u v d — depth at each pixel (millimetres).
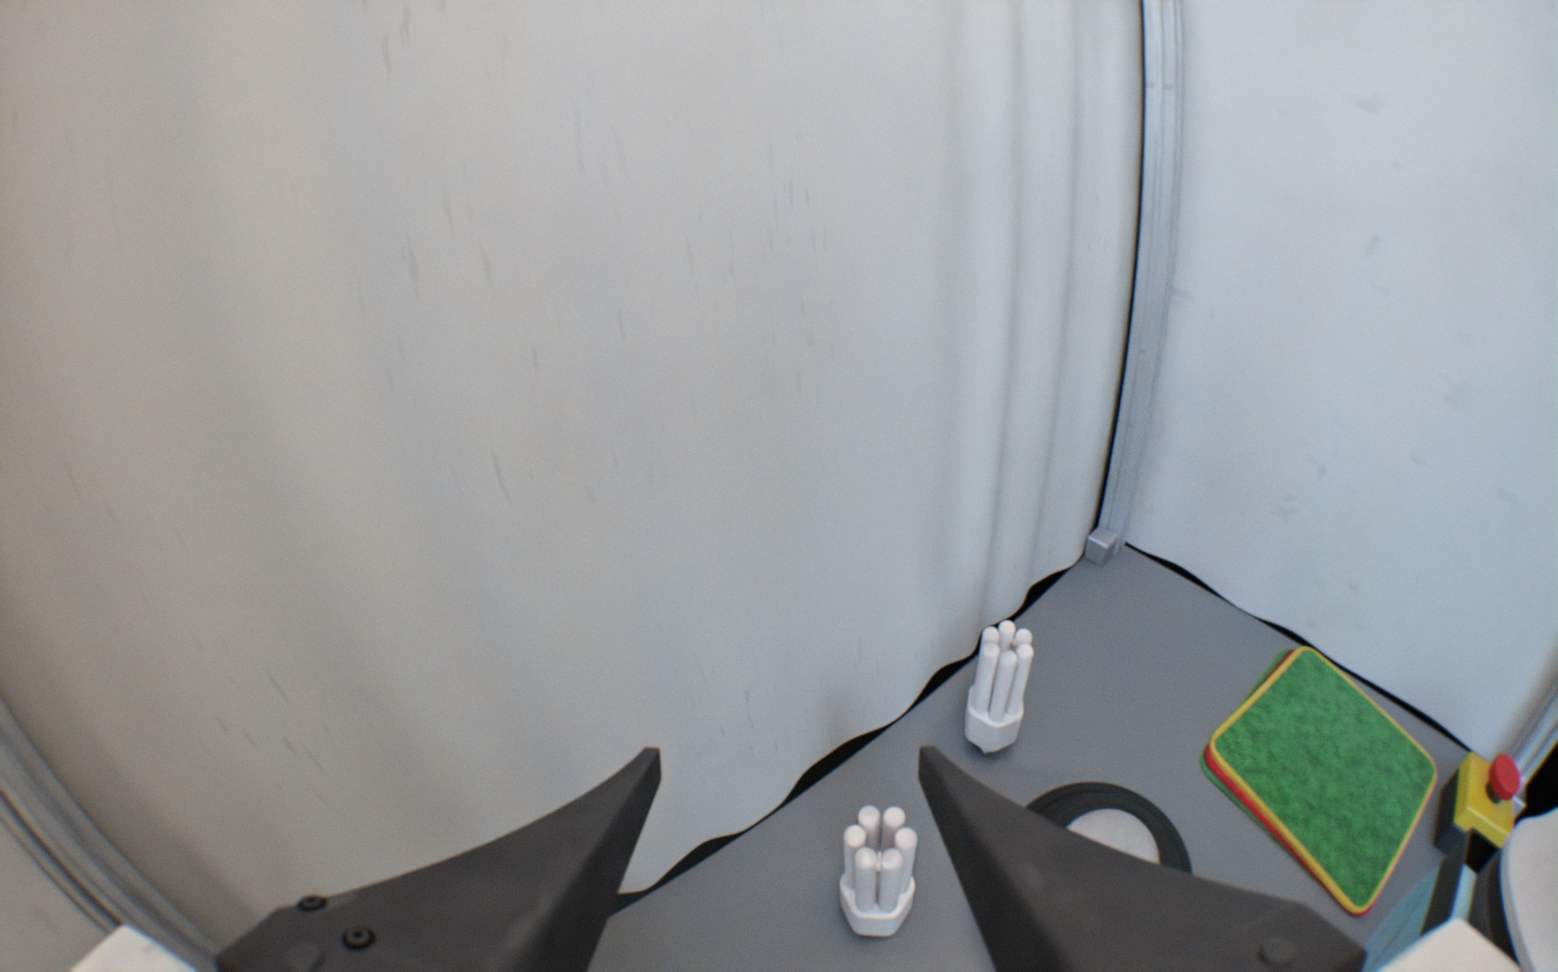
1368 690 376
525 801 279
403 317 171
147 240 100
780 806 679
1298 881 268
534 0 159
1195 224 441
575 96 182
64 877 69
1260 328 425
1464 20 142
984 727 401
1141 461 567
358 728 206
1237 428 477
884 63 254
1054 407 473
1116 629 520
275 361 144
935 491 398
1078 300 453
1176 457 544
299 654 181
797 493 325
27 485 78
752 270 257
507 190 180
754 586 320
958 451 412
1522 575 222
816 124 248
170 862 141
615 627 278
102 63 61
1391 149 254
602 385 233
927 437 369
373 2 121
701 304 243
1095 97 377
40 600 86
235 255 123
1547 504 193
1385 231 286
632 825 94
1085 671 484
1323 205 328
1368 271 311
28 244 58
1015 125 325
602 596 267
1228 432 488
